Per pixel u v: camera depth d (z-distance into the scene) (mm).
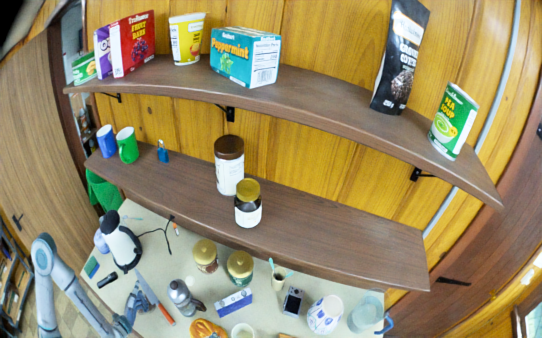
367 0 311
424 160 275
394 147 281
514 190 399
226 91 303
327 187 634
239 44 287
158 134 674
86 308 334
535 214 380
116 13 385
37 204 701
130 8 380
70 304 1056
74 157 1108
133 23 309
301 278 903
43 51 392
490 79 281
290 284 878
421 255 555
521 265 557
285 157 609
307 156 588
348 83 425
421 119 392
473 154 365
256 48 279
